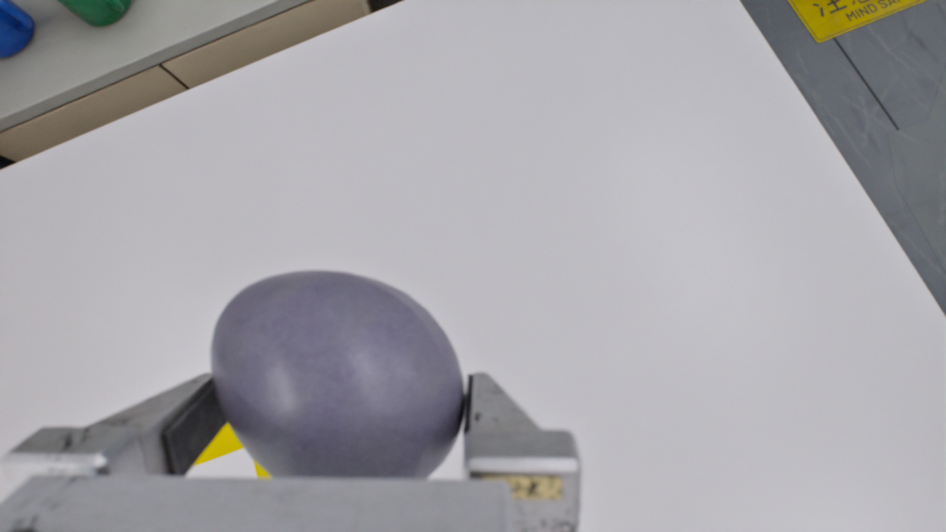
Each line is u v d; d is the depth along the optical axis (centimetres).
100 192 48.6
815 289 38.3
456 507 8.2
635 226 41.3
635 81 44.6
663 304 39.5
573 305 40.3
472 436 10.3
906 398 35.7
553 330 40.0
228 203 46.5
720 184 41.3
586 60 45.7
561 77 45.5
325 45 49.6
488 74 46.5
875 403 35.9
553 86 45.4
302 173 46.3
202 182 47.4
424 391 11.8
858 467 35.0
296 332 11.7
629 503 36.2
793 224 39.8
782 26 137.7
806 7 138.1
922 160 124.0
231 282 44.4
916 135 125.7
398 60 48.1
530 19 47.5
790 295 38.5
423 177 44.7
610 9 46.7
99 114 72.1
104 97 69.7
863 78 131.2
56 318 45.7
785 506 35.0
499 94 45.9
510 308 40.9
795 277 38.7
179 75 71.0
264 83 49.4
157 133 49.5
